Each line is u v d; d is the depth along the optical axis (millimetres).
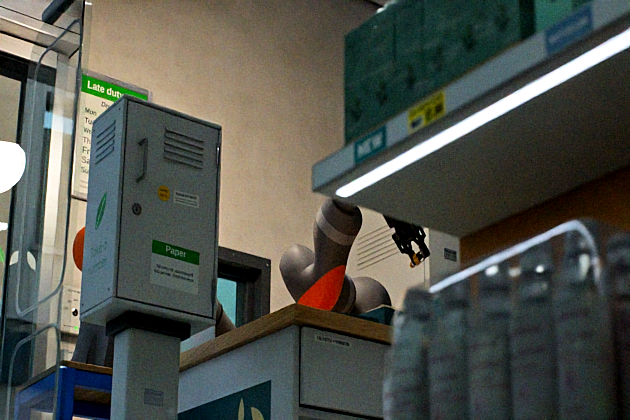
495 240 1518
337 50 5489
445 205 1470
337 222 3456
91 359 3301
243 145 5012
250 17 5204
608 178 1375
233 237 4868
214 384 2916
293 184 5134
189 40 4963
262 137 5087
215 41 5049
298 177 5161
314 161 5240
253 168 5017
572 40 1106
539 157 1337
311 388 2635
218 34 5068
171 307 2676
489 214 1497
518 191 1428
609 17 1071
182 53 4924
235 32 5130
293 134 5201
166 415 2648
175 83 4866
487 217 1506
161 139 2766
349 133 1434
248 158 5013
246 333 2794
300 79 5302
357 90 1436
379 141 1336
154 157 2742
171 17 4932
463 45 1278
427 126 1268
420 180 1399
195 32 4993
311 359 2654
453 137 1288
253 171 5013
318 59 5400
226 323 4091
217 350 2893
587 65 1140
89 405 3491
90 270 2714
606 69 1147
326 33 5470
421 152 1325
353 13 5612
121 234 2639
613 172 1370
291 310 2650
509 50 1178
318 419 2661
